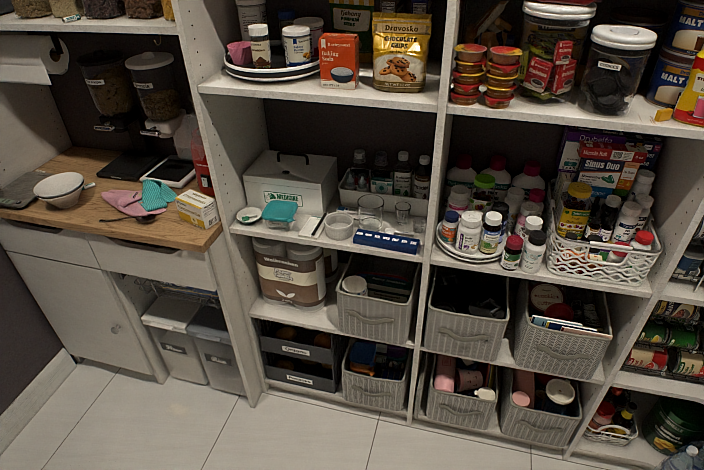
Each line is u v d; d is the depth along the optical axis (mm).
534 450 1744
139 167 1667
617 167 1209
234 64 1195
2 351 1714
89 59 1441
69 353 2023
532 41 1119
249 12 1183
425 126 1434
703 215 1072
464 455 1737
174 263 1433
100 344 1889
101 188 1598
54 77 1690
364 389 1741
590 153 1202
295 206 1417
